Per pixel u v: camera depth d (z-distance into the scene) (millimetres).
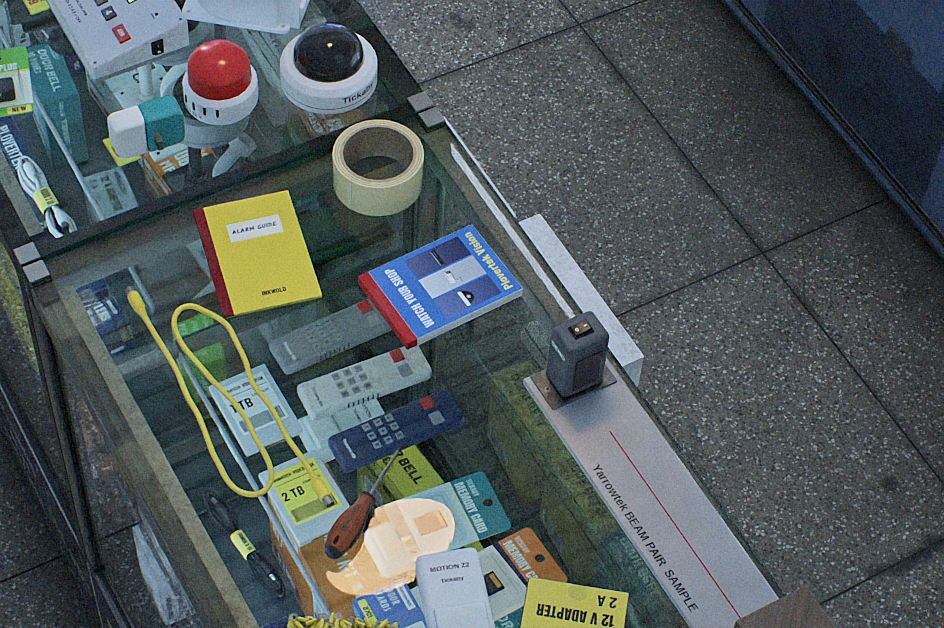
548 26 3677
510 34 3661
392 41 3637
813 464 3136
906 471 3136
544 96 3573
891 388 3229
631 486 1967
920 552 3049
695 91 3597
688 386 3215
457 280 2107
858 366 3252
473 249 2133
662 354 3250
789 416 3188
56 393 2262
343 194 2163
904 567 3032
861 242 3407
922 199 3311
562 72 3610
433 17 3678
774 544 3047
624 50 3650
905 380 3240
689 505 1956
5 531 3000
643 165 3487
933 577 3023
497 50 3635
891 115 3299
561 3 3714
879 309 3324
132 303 2075
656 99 3581
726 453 3142
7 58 2284
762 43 3578
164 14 2272
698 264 3363
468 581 1875
